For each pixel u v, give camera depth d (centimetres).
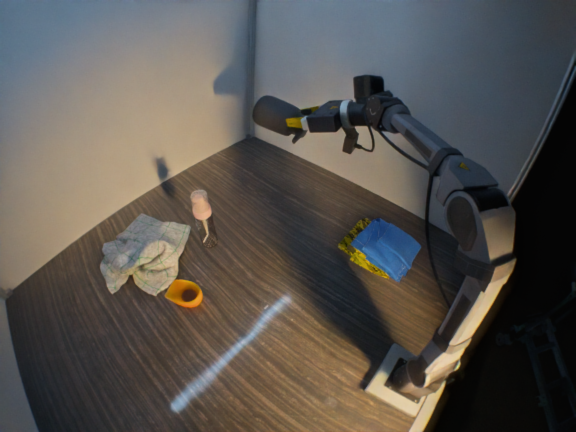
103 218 72.2
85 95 49.2
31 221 47.9
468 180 26.7
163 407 37.6
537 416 84.2
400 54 60.2
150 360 44.7
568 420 61.8
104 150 62.9
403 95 67.0
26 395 28.2
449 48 50.6
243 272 65.0
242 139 114.3
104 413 32.6
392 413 40.7
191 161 96.2
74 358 39.2
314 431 38.2
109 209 73.1
